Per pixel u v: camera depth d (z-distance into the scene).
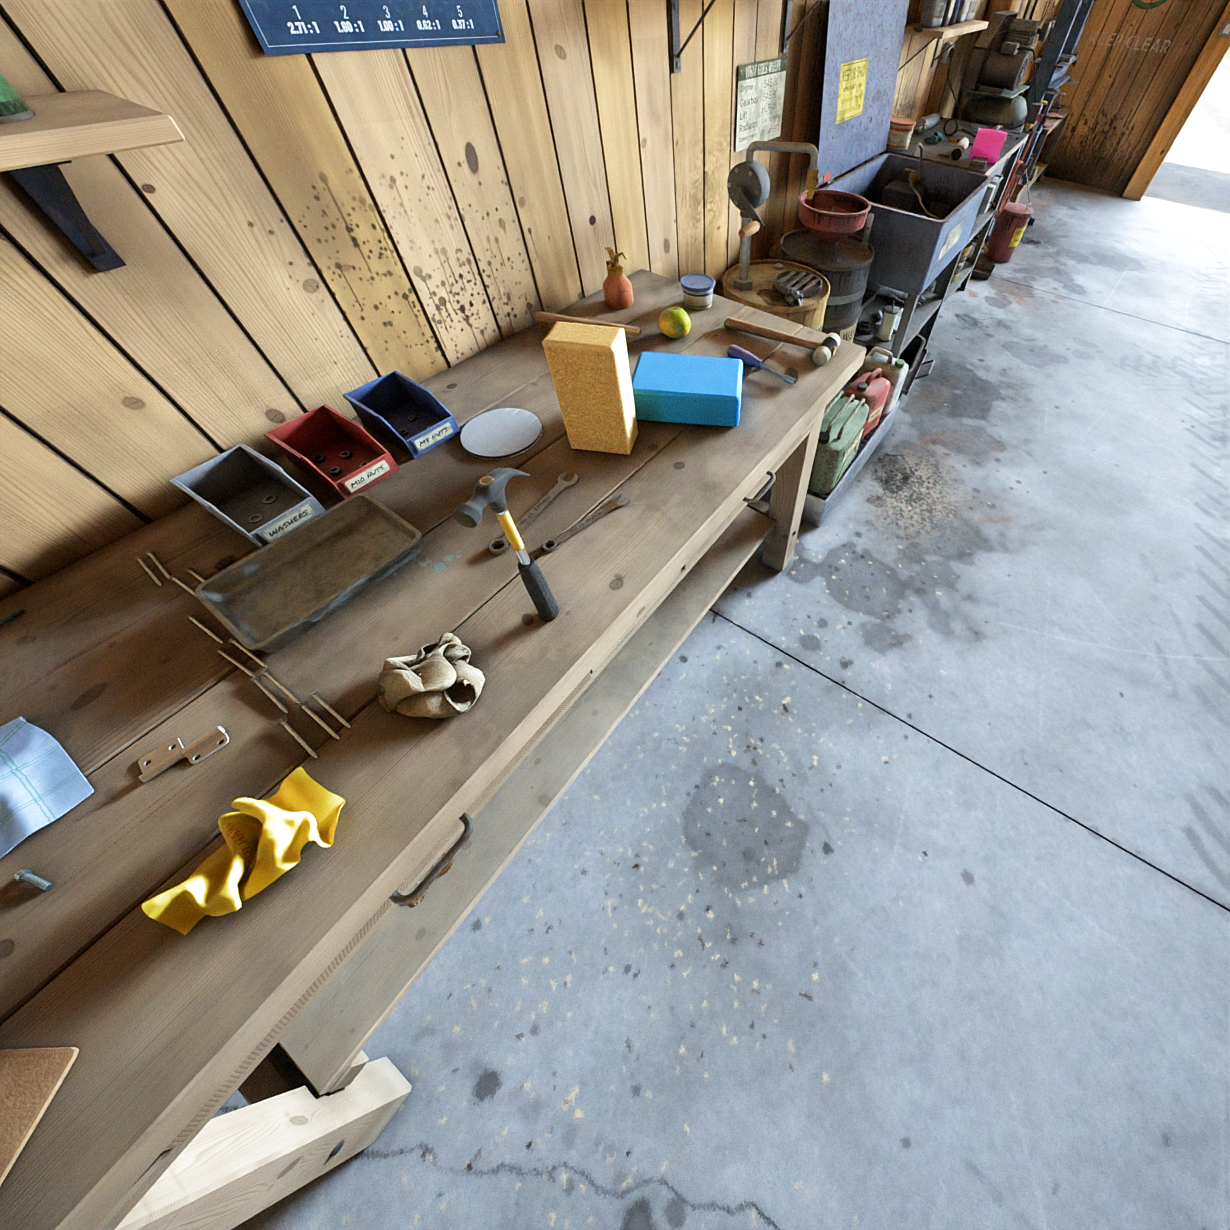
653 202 1.436
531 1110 0.997
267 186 0.763
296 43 0.715
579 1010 1.093
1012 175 3.195
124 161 0.637
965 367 2.874
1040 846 1.347
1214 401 2.800
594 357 0.809
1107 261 4.026
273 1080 0.838
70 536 0.742
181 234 0.705
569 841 1.291
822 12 1.714
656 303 1.370
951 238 2.105
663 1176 0.955
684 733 1.480
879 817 1.369
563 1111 0.999
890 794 1.407
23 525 0.698
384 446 0.951
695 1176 0.957
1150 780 1.473
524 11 0.945
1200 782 1.478
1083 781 1.460
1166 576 1.972
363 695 0.652
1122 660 1.722
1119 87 4.809
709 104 1.454
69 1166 0.402
